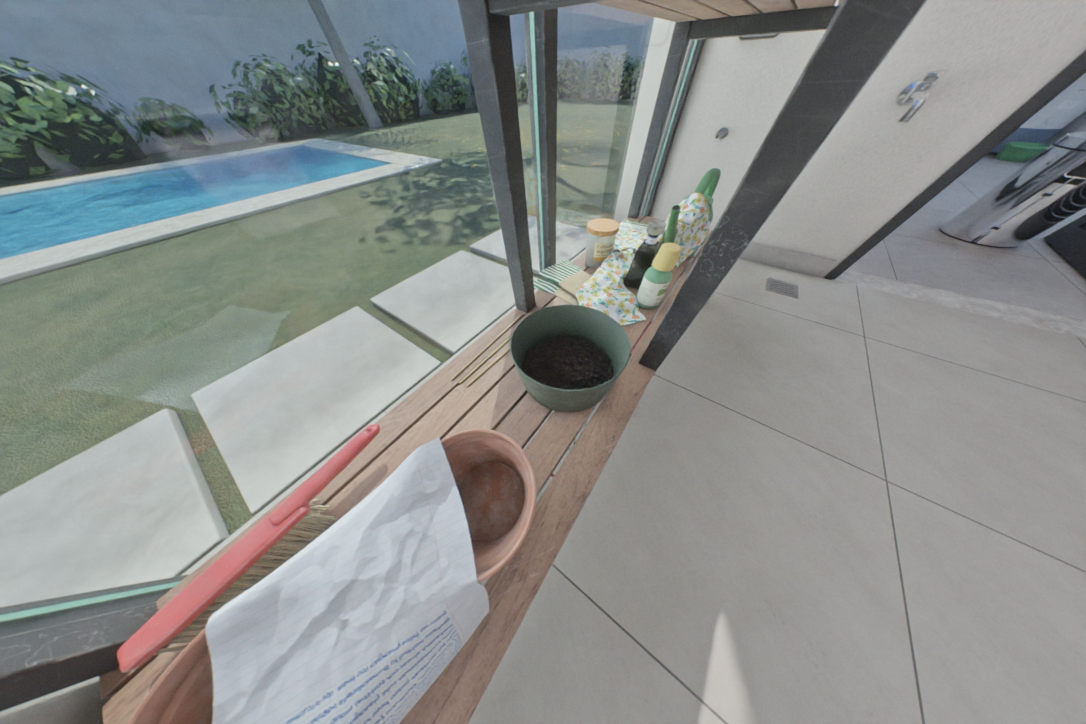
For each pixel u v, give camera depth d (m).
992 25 0.594
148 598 0.310
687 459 0.613
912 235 1.338
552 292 0.662
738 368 0.790
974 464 0.587
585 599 0.456
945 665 0.396
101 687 0.248
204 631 0.196
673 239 0.645
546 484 0.580
